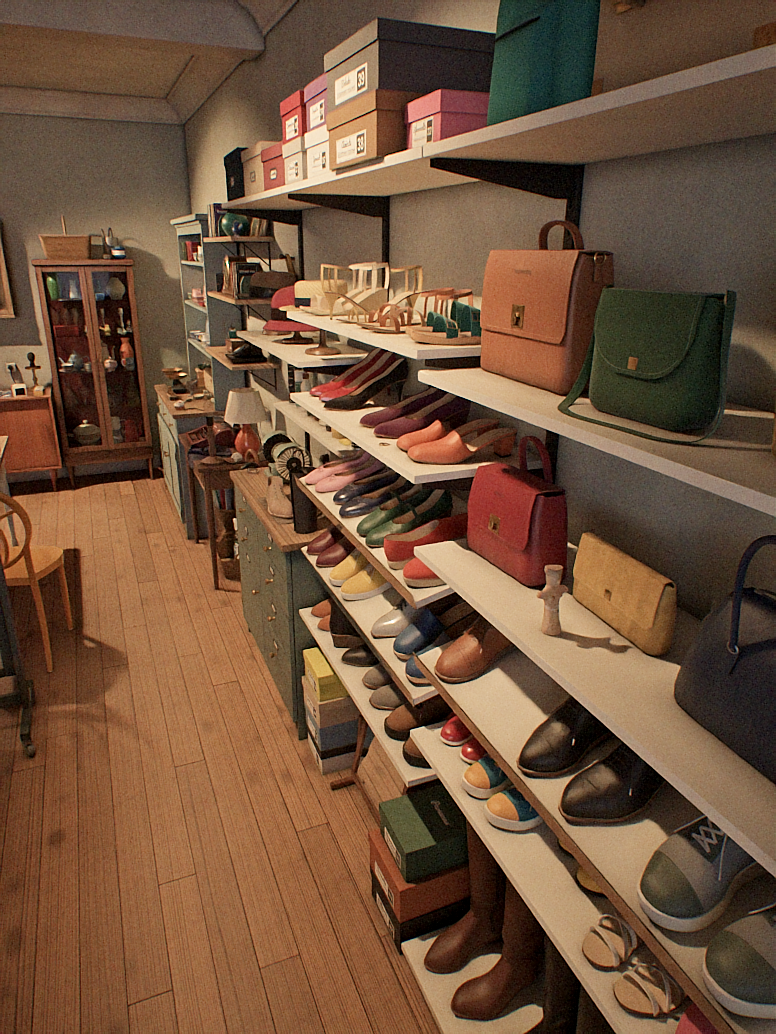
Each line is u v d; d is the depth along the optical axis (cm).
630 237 130.0
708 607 124.2
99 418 567.5
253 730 290.1
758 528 112.5
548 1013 159.6
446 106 127.4
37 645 351.3
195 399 493.2
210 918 208.7
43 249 548.9
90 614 381.2
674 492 128.1
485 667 154.2
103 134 539.3
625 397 99.8
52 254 525.6
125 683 320.9
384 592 214.7
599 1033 137.6
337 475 233.6
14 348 563.4
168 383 528.6
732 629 89.1
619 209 131.7
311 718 266.9
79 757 274.3
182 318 603.5
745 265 108.5
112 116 536.3
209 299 434.4
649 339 94.0
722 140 106.8
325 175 175.7
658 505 132.2
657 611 109.7
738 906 98.8
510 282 125.8
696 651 96.4
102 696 311.5
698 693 95.5
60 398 551.9
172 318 600.5
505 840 139.2
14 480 593.7
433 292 178.6
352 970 193.9
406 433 177.3
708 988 89.0
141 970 193.6
